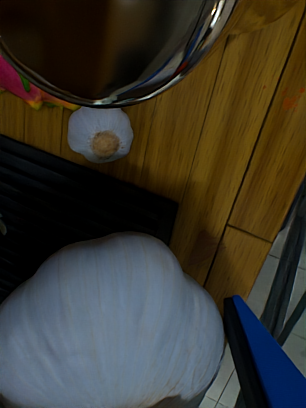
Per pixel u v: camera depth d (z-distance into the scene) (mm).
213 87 304
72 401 73
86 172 385
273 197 324
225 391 1873
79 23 88
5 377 78
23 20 93
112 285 78
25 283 90
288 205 322
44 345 75
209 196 347
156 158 352
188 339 84
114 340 75
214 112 312
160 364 78
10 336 79
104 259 83
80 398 73
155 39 83
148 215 371
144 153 354
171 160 346
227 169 329
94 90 94
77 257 82
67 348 73
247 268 365
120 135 319
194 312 88
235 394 1855
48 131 387
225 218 351
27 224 445
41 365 75
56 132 383
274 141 303
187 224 370
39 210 430
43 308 77
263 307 1563
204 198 350
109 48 88
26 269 483
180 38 81
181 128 329
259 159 314
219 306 399
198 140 328
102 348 74
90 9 86
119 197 377
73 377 73
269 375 74
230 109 306
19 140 407
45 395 75
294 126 292
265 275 1493
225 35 89
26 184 426
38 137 395
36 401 76
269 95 290
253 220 341
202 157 333
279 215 329
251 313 89
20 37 96
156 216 367
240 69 290
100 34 87
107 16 85
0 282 529
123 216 385
